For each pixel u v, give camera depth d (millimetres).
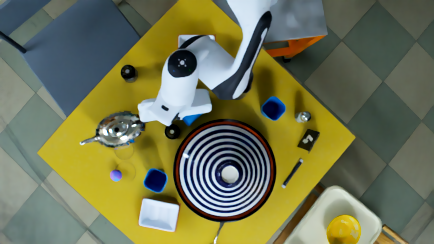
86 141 1299
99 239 2083
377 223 1626
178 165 1413
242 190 1379
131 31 1736
